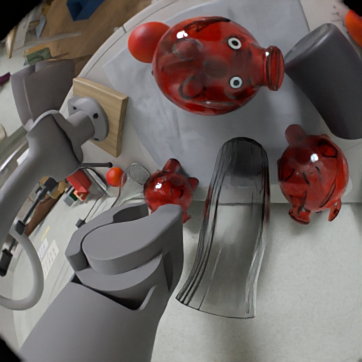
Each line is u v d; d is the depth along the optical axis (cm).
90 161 37.1
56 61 32.5
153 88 15.7
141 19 7.0
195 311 17.1
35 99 34.3
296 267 16.2
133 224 9.4
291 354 5.5
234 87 6.9
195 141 21.0
